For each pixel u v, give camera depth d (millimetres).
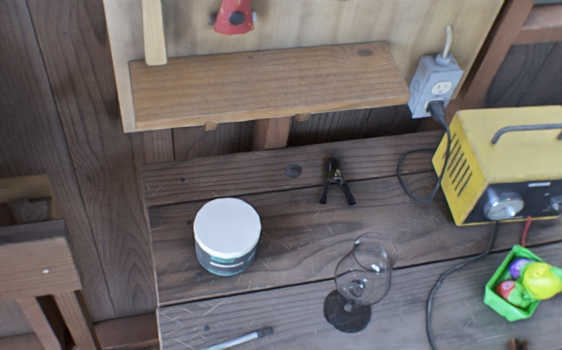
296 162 1113
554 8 1053
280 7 845
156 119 802
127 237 1443
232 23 804
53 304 1625
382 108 1253
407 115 1292
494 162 962
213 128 995
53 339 1607
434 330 944
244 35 873
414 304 967
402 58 988
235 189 1064
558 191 1000
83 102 1052
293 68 884
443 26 948
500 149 980
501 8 989
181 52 873
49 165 1168
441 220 1069
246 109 828
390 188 1100
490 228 1069
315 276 979
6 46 921
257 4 832
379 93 872
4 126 1057
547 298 998
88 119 1089
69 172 1198
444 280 998
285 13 856
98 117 1090
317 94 858
